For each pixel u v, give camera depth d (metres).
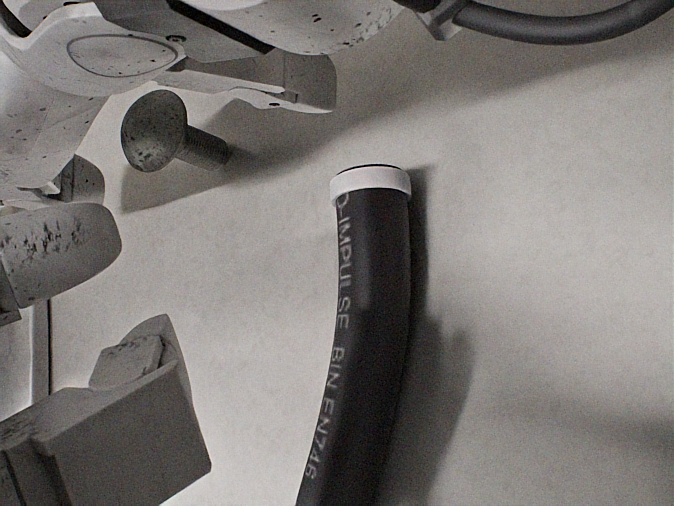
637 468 0.325
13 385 0.480
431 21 0.227
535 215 0.361
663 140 0.340
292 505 0.394
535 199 0.362
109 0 0.249
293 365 0.406
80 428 0.227
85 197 0.444
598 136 0.353
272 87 0.357
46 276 0.298
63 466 0.225
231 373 0.423
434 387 0.370
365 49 0.416
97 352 0.468
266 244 0.425
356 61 0.417
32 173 0.355
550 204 0.358
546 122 0.365
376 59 0.412
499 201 0.369
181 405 0.244
